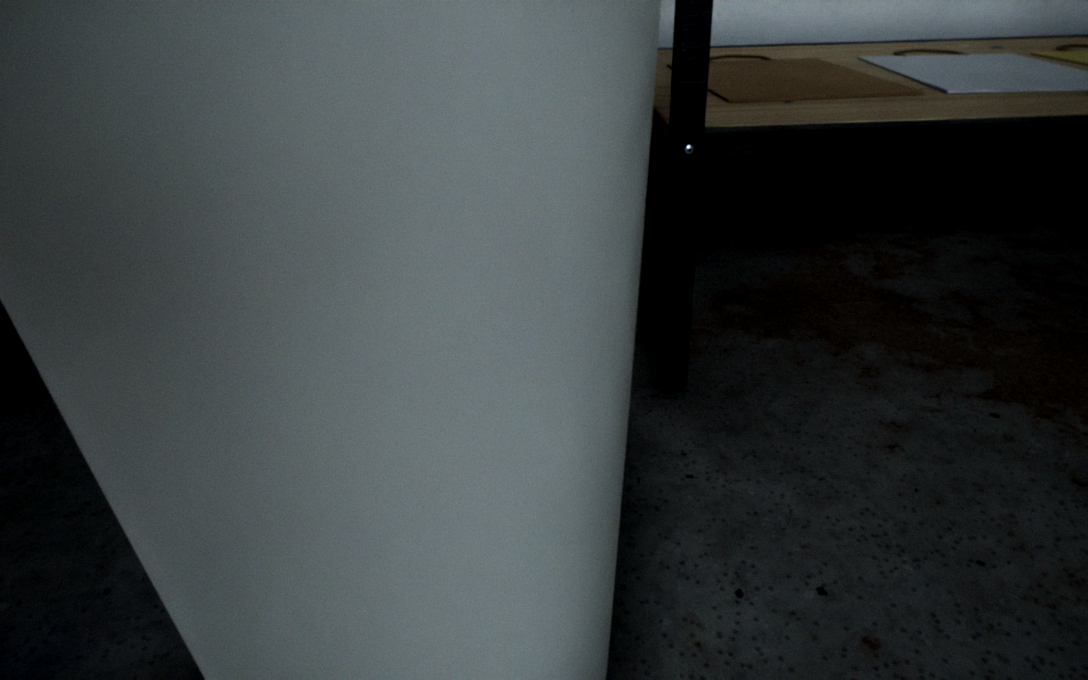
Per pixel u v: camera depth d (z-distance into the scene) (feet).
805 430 2.057
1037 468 1.870
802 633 1.451
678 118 1.869
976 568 1.581
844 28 3.561
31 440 2.136
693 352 2.474
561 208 0.691
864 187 3.942
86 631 1.509
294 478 0.889
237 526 0.956
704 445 2.014
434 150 0.640
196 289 0.759
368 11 0.585
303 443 0.855
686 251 2.046
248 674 1.151
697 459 1.960
